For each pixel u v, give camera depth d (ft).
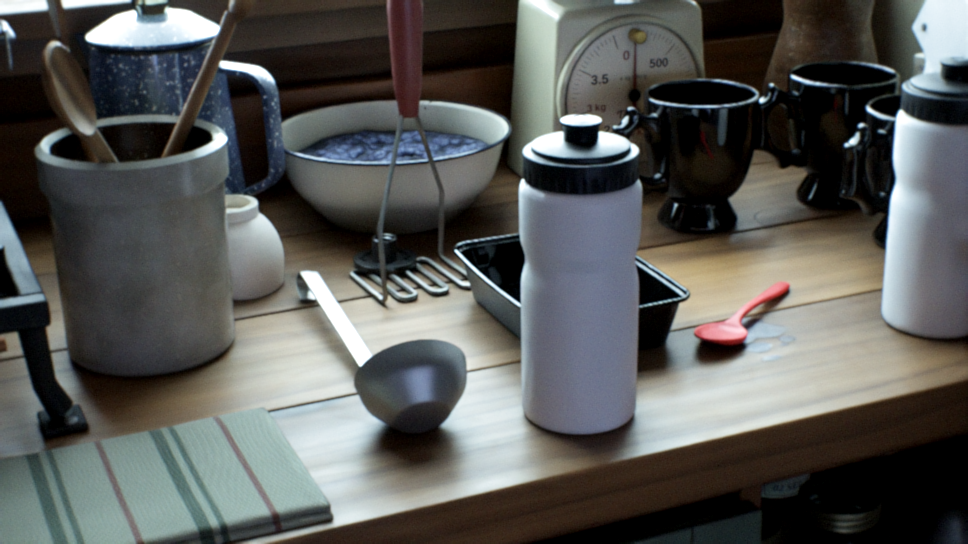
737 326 3.540
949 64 3.357
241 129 4.589
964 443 5.092
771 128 4.944
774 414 3.155
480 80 4.864
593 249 2.928
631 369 3.083
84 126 3.101
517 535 2.926
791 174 4.721
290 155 4.158
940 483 4.823
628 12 4.413
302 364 3.434
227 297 3.468
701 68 4.501
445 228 4.293
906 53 5.248
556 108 4.427
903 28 5.241
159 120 3.539
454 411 3.193
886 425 3.236
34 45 4.291
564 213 2.906
